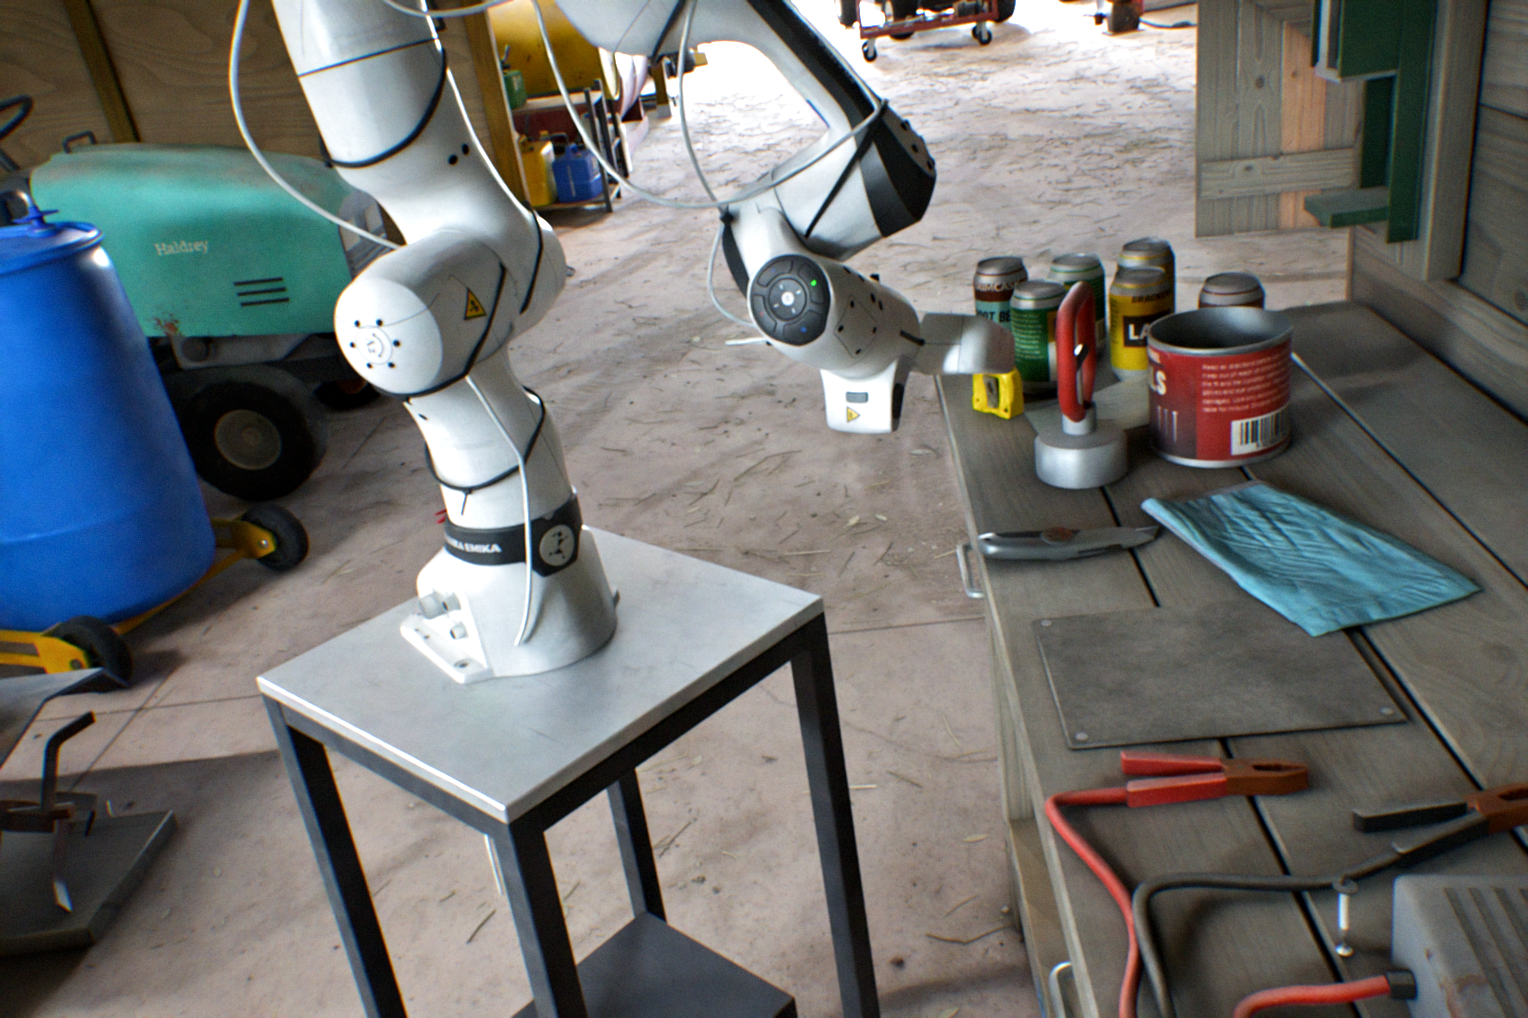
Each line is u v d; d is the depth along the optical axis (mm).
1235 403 1296
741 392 4318
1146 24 10928
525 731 1147
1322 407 1425
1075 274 1593
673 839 2295
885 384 1184
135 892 2384
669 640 1255
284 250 3910
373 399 4683
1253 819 857
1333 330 1629
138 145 4049
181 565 3245
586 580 1253
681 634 1262
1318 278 4555
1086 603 1123
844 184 1088
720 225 1129
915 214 1106
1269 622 1053
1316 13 1453
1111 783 906
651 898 1725
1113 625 1078
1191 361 1293
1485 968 650
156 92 5591
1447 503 1202
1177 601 1108
